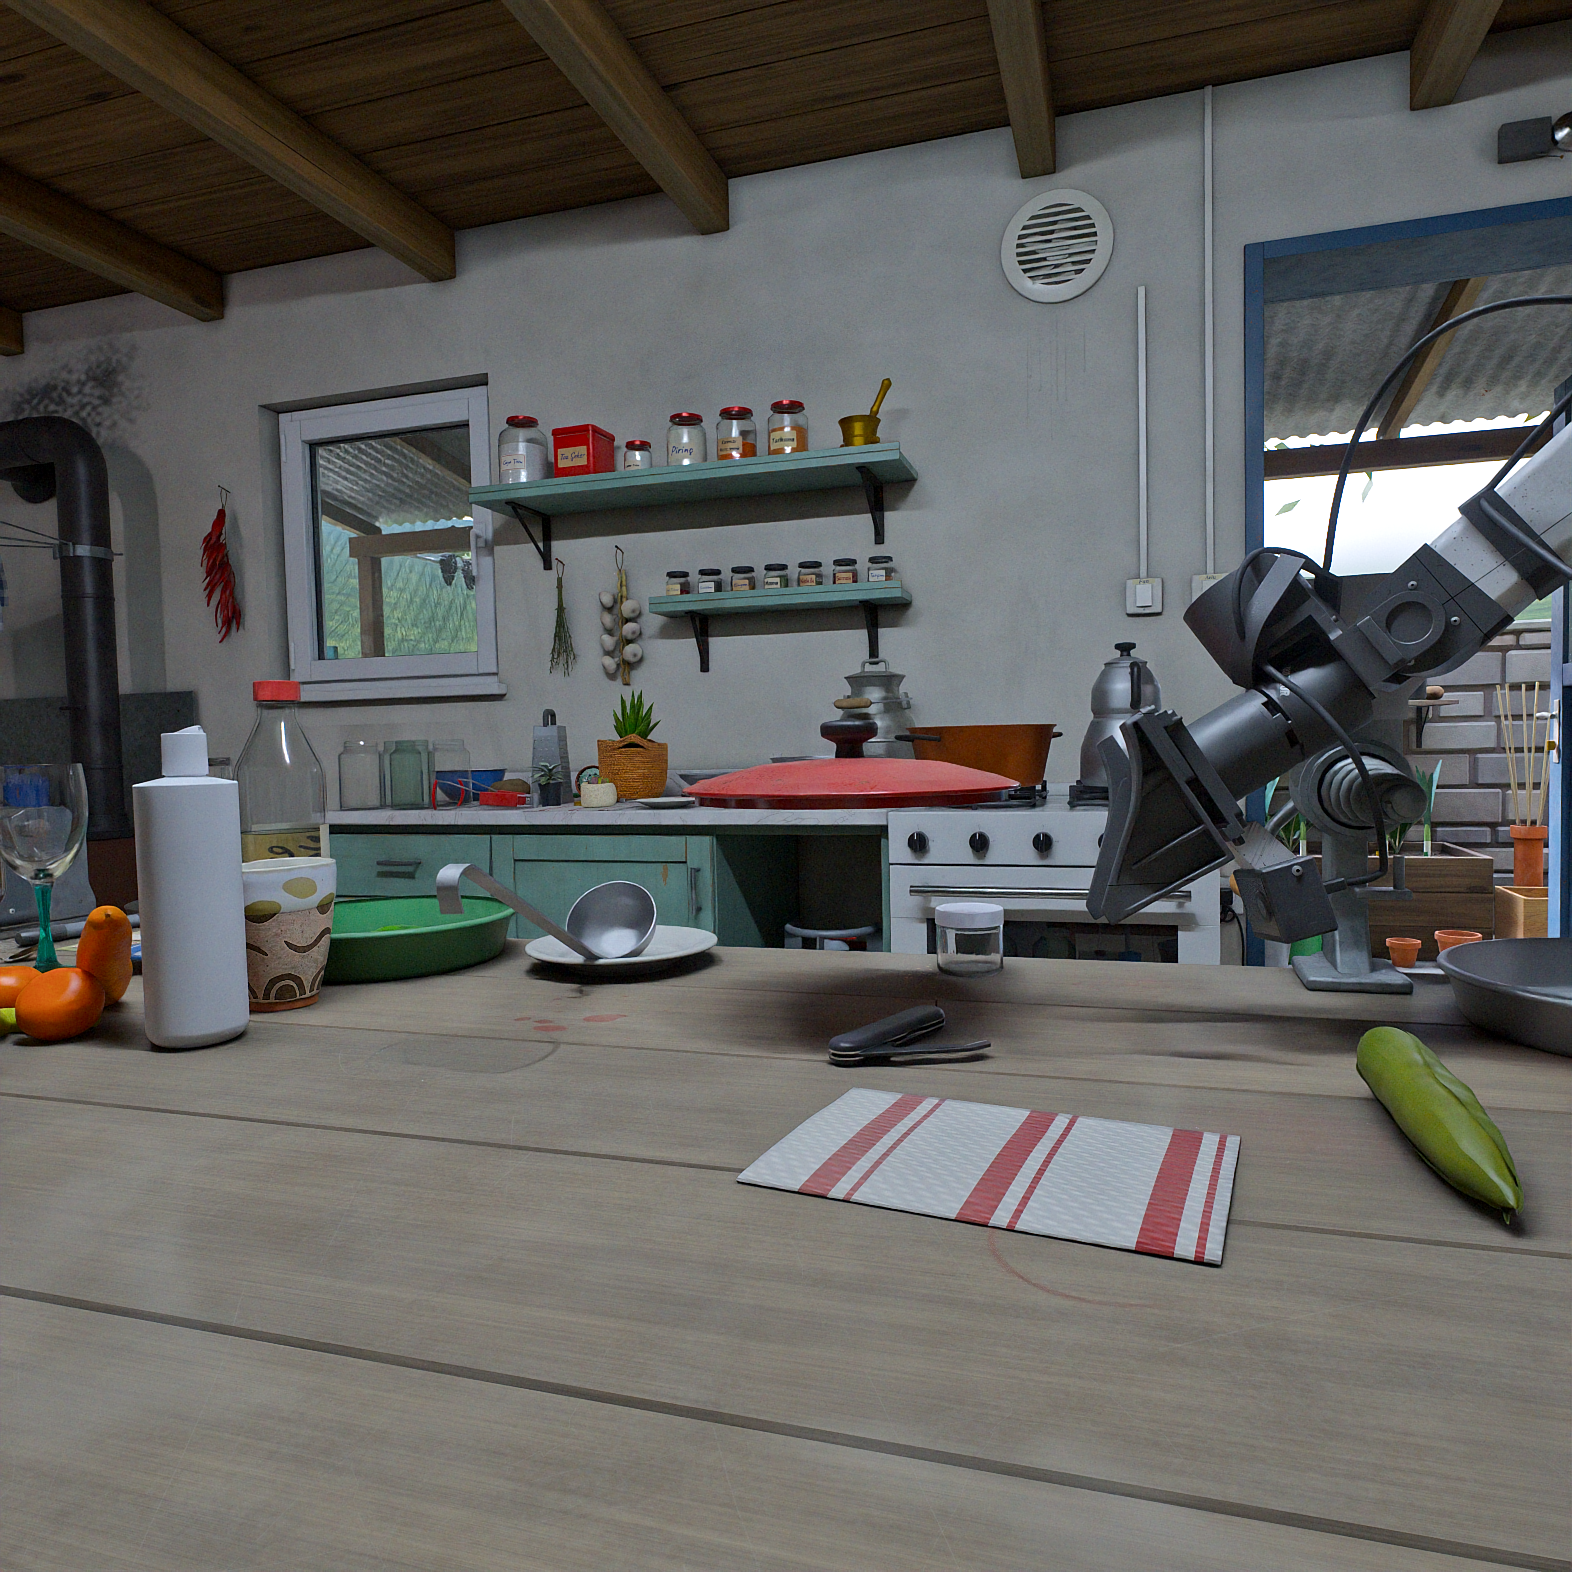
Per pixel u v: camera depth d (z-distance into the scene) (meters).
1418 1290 0.370
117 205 2.825
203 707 3.353
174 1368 0.340
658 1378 0.329
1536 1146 0.495
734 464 2.563
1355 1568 0.248
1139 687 1.955
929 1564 0.252
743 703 2.820
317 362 3.162
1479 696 5.125
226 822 0.718
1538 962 0.789
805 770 0.689
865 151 2.663
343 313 3.126
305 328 3.168
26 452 3.162
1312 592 0.669
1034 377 2.560
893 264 2.645
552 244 2.917
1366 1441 0.292
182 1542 0.264
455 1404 0.318
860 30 2.196
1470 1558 0.253
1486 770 5.127
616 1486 0.281
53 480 3.464
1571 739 3.361
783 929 2.668
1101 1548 0.256
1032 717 2.601
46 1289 0.392
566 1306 0.372
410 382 3.071
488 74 2.312
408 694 3.079
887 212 2.643
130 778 3.428
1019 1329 0.351
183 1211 0.457
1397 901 4.618
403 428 3.156
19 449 3.155
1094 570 2.541
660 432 2.851
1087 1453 0.290
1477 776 5.143
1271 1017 0.730
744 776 0.706
